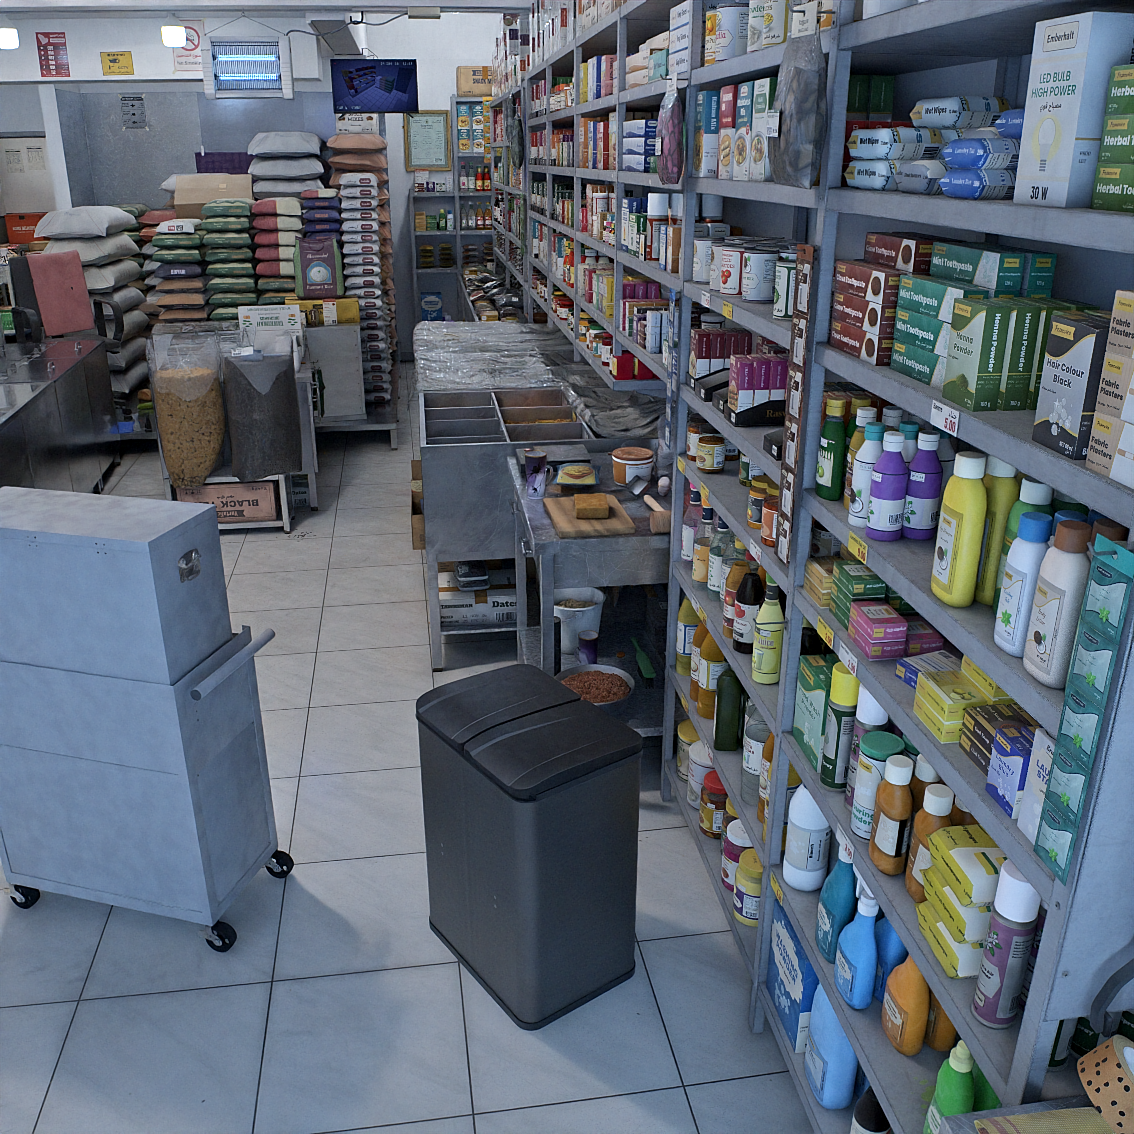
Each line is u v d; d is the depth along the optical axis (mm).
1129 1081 1059
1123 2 1050
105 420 6264
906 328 1483
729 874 2541
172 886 2525
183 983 2464
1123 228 966
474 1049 2285
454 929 2525
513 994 2331
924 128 1499
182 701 2328
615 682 3355
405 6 5621
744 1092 2175
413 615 4457
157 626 2244
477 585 4029
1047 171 1099
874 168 1529
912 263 1514
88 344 6205
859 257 2307
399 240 9531
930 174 1368
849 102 1872
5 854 2640
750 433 2216
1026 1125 1106
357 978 2485
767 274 2193
